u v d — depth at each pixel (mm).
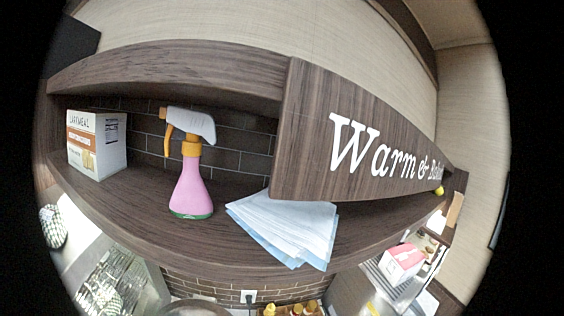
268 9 319
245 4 305
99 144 135
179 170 327
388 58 419
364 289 315
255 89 110
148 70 88
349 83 112
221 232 181
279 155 109
